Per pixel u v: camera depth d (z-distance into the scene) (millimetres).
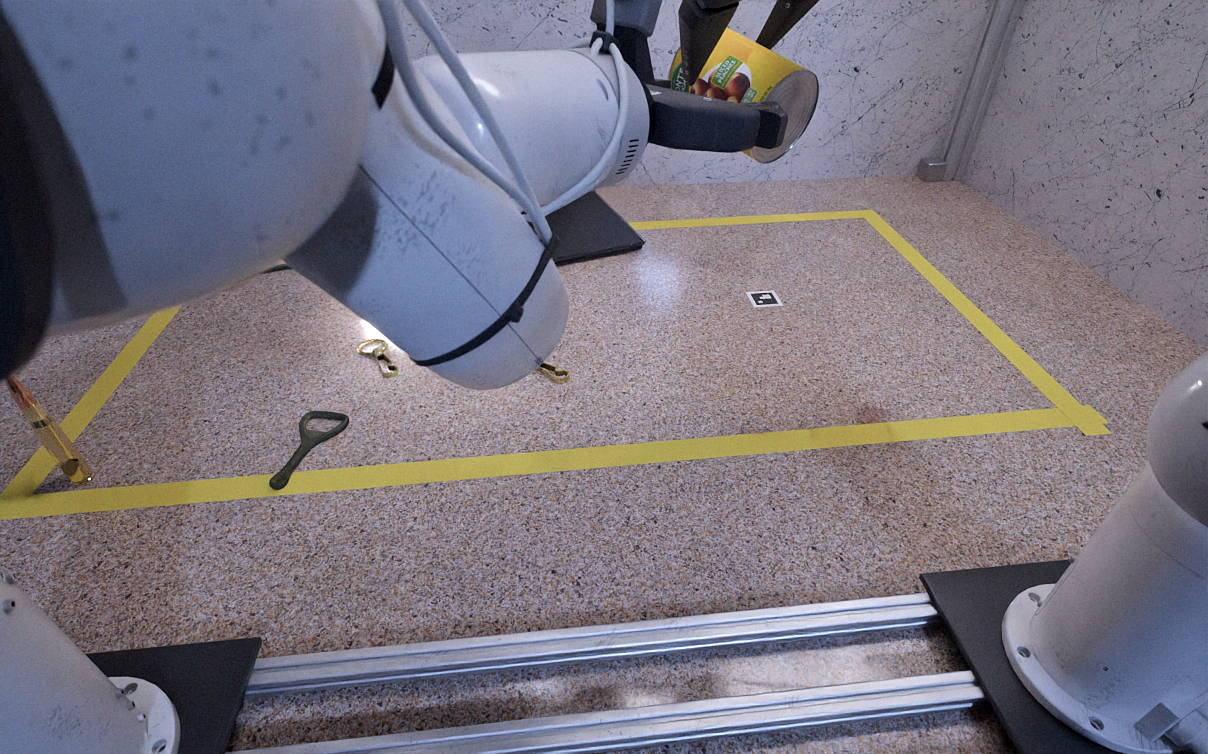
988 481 644
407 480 642
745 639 500
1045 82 1063
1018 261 1018
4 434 693
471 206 235
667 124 384
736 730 446
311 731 453
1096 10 959
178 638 508
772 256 1028
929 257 1027
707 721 440
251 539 584
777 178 1286
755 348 826
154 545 579
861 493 631
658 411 727
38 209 67
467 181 233
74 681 354
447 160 226
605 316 885
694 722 439
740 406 735
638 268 995
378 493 629
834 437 694
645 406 734
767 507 616
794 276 977
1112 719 425
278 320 874
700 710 446
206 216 91
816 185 1269
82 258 84
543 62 304
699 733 440
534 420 714
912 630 516
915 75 1191
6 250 68
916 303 915
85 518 603
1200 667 375
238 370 785
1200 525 340
